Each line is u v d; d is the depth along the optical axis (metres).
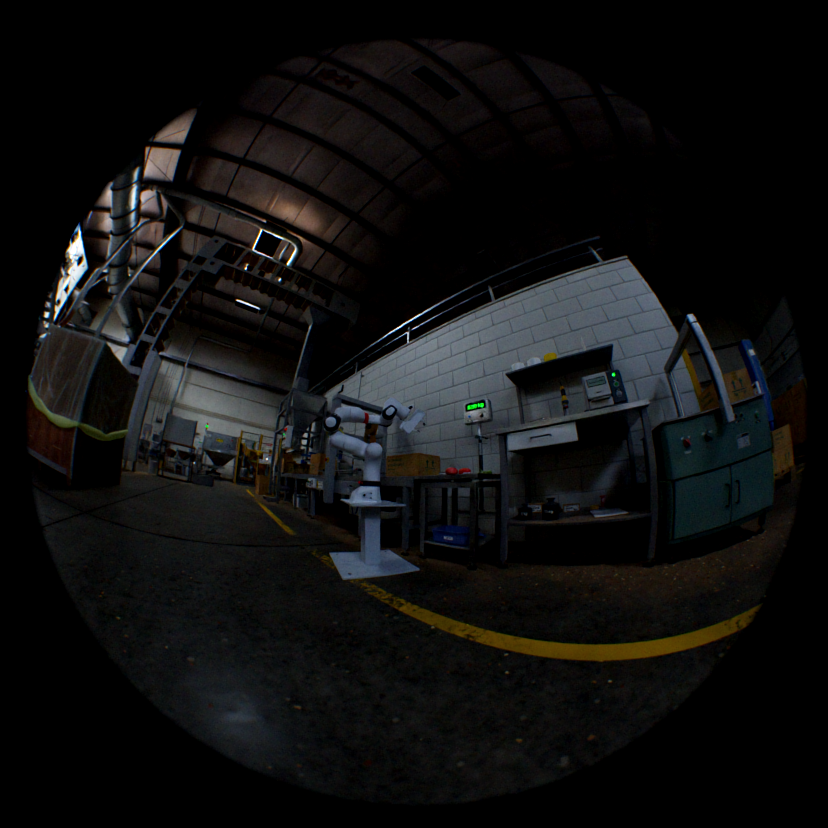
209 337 8.017
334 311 6.008
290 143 1.771
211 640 0.210
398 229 5.470
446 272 7.308
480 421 1.904
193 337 7.255
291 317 8.854
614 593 0.479
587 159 1.551
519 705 0.153
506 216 4.737
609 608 0.402
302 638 0.400
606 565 0.755
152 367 2.222
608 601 0.447
